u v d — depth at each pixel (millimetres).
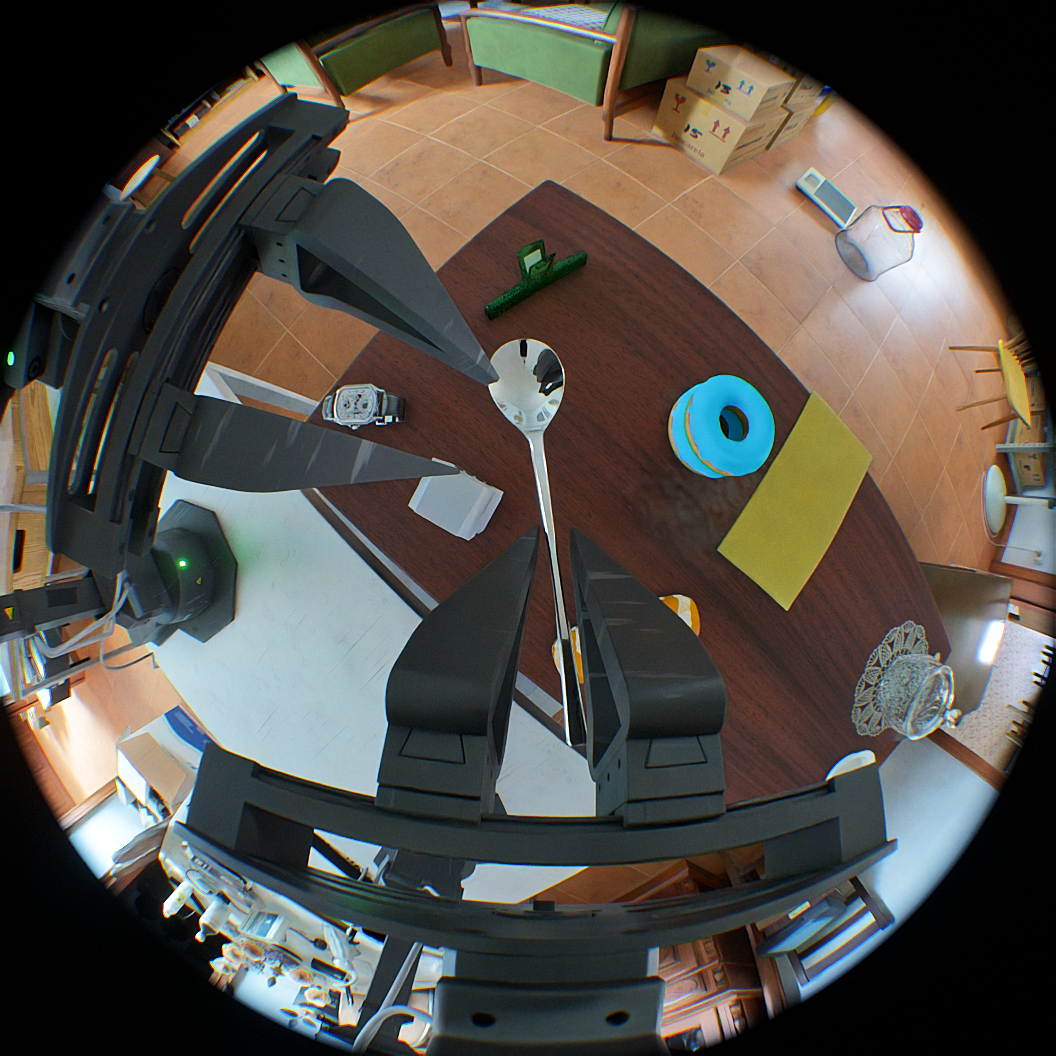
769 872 68
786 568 426
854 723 445
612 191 1155
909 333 1126
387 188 1182
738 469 353
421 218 1196
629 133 1108
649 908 61
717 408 352
